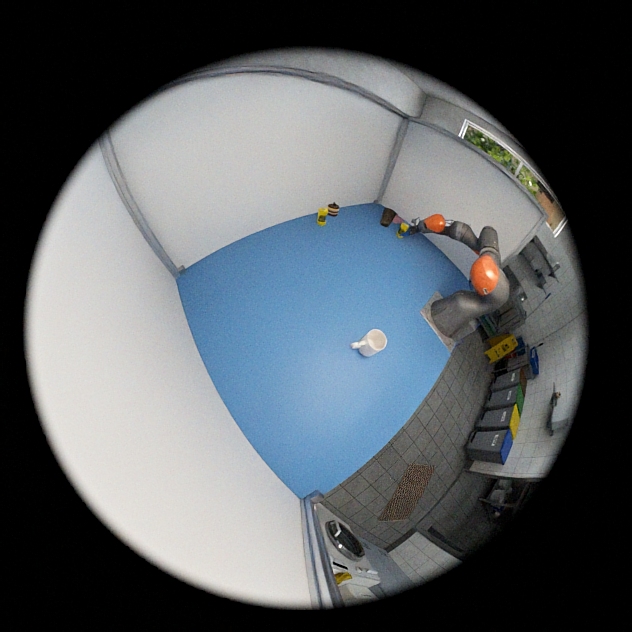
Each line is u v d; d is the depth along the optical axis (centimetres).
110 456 5.2
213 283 72.4
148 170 22.6
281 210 86.7
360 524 77.5
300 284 74.8
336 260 83.3
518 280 102.2
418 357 64.3
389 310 73.0
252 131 34.5
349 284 77.1
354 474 104.6
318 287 74.9
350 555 28.8
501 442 58.0
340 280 77.7
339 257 84.5
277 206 82.4
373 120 42.3
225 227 73.8
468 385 140.9
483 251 44.9
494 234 38.9
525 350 111.9
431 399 134.5
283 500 31.3
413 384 59.2
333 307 71.1
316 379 58.4
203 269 75.9
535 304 80.4
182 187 40.5
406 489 92.6
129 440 9.8
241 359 59.2
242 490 23.2
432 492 86.6
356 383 58.6
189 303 67.1
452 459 102.6
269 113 28.2
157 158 21.2
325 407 54.5
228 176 50.1
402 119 39.5
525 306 101.8
